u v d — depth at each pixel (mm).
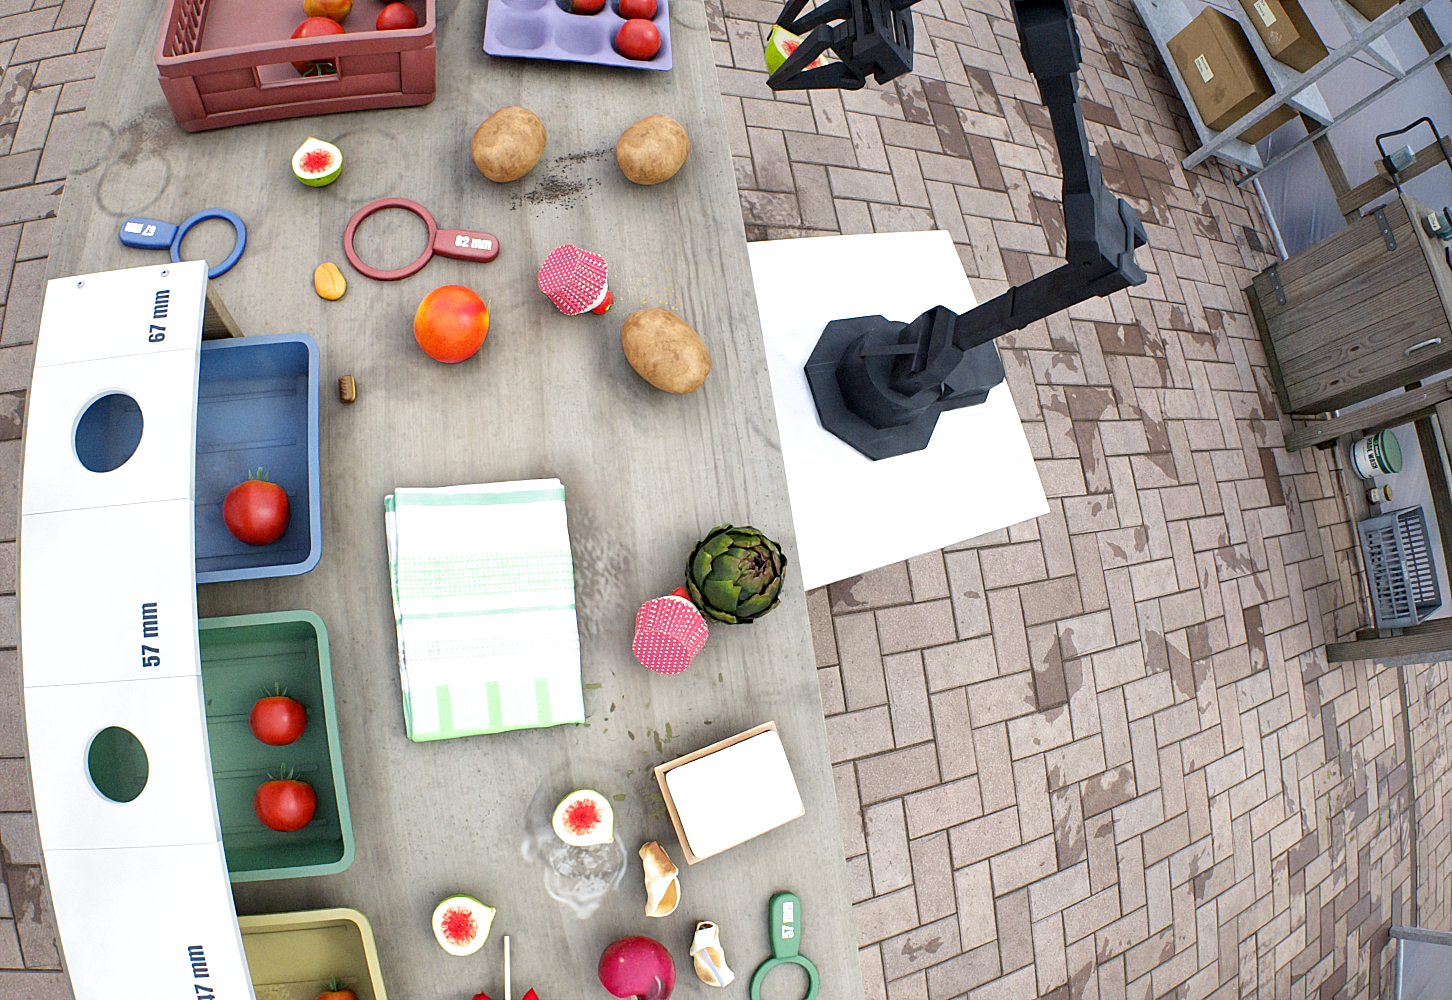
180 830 420
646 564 732
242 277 644
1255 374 2497
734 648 744
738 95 1920
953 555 1832
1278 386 2518
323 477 642
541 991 611
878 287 1070
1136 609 2022
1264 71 2365
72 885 378
